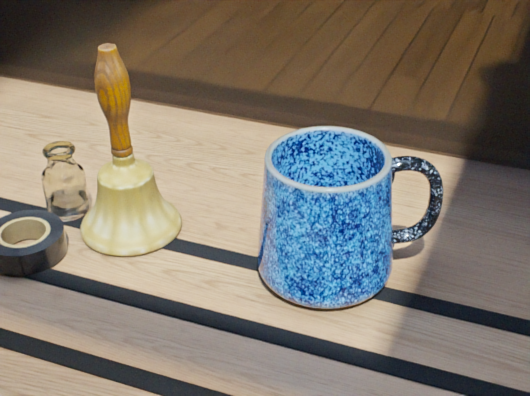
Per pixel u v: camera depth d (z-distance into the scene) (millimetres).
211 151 797
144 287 629
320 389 541
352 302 595
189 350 573
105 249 660
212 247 667
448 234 680
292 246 577
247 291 624
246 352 570
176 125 841
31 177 762
